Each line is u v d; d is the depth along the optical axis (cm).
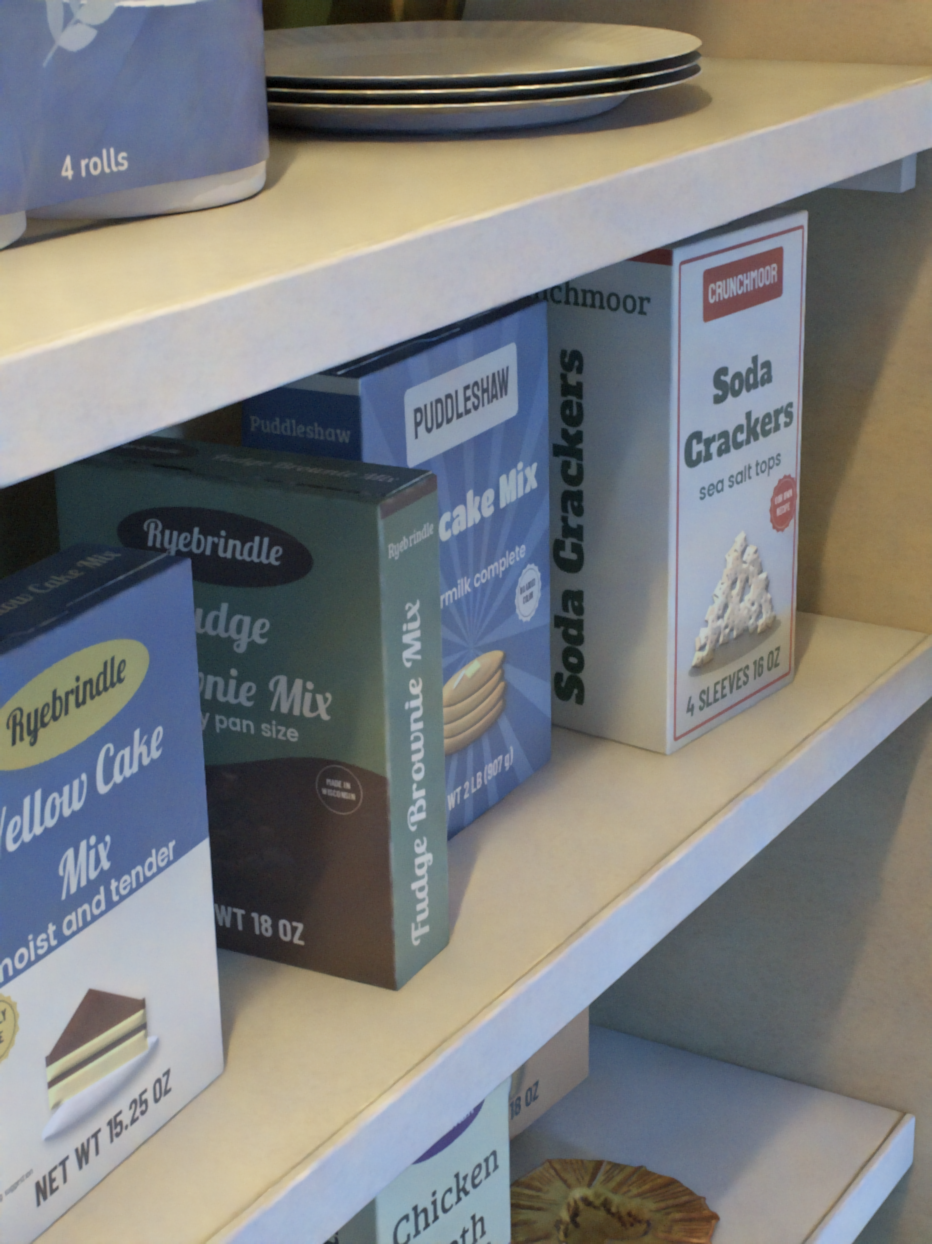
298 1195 73.1
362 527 78.5
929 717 121.1
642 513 101.6
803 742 105.8
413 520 80.2
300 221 72.6
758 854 129.4
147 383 59.9
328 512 79.0
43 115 68.4
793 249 104.6
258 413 87.3
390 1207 93.7
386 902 83.3
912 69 108.8
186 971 76.0
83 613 68.0
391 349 88.5
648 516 101.4
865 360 116.8
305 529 79.7
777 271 103.8
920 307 114.4
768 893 129.9
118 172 71.3
